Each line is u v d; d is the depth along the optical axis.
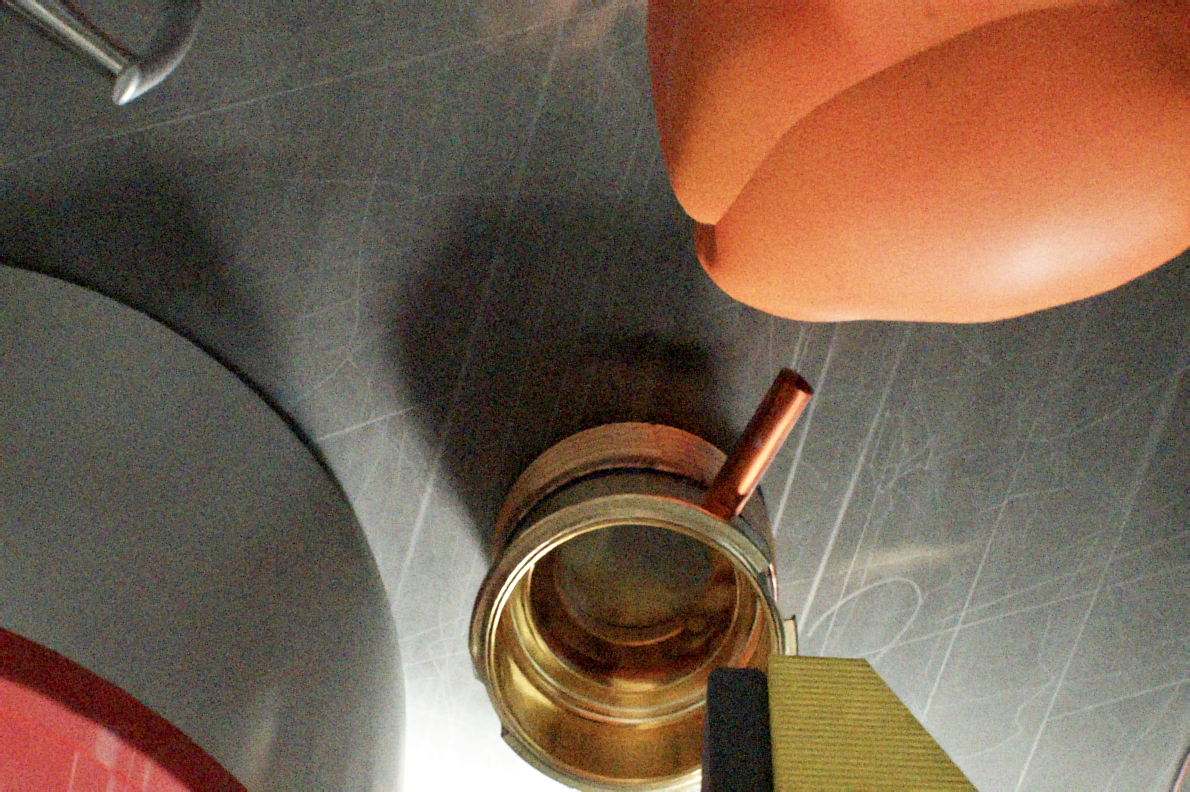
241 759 0.524
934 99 0.382
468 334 0.481
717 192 0.400
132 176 0.470
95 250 0.476
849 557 0.499
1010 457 0.489
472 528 0.499
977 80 0.381
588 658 0.504
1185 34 0.384
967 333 0.478
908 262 0.390
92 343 0.485
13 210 0.473
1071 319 0.476
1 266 0.478
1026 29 0.379
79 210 0.473
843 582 0.502
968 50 0.381
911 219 0.387
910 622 0.505
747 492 0.468
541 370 0.484
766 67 0.386
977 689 0.512
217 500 0.498
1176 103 0.381
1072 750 0.517
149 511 0.500
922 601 0.503
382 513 0.499
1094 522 0.494
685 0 0.398
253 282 0.478
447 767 0.523
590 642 0.504
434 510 0.498
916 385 0.483
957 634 0.506
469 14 0.454
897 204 0.386
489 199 0.470
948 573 0.500
